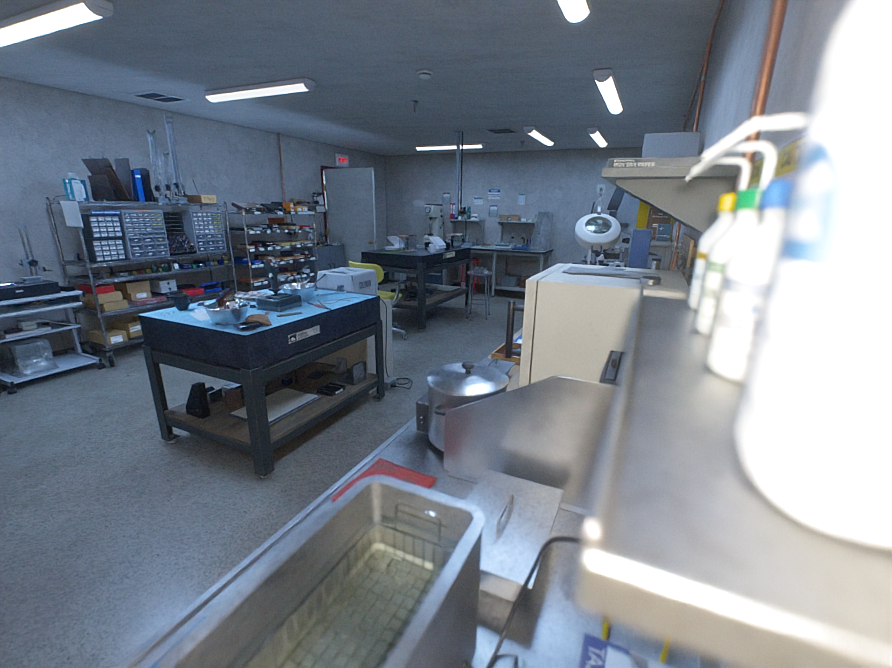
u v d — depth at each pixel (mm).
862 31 128
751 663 120
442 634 458
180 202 4559
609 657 524
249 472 2523
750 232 346
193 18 2394
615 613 135
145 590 1737
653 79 3325
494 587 707
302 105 4445
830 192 137
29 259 3589
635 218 4338
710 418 228
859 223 126
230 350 2279
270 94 3705
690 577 128
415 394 3628
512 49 2770
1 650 1488
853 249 128
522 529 774
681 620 126
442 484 1005
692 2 2094
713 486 171
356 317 3027
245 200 5888
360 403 3440
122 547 1952
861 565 133
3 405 3272
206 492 2339
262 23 2447
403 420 3181
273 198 6311
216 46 2817
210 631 394
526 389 909
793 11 725
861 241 126
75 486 2361
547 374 1240
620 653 528
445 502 574
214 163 5404
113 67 3291
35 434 2877
